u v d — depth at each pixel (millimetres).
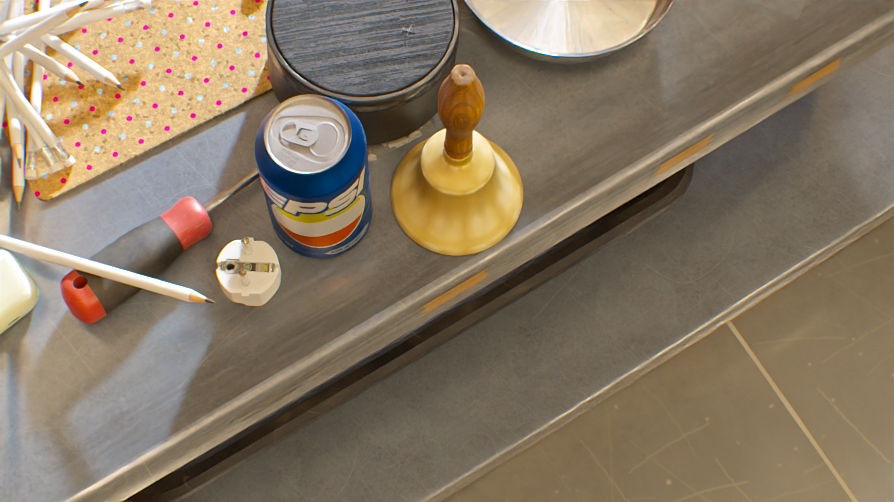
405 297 911
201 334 902
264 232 926
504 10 969
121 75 960
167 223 901
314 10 912
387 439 1542
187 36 971
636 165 944
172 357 897
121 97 955
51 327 903
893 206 1640
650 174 963
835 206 1638
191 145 946
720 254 1617
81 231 925
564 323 1588
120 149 942
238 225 927
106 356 897
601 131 952
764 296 1635
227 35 971
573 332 1584
